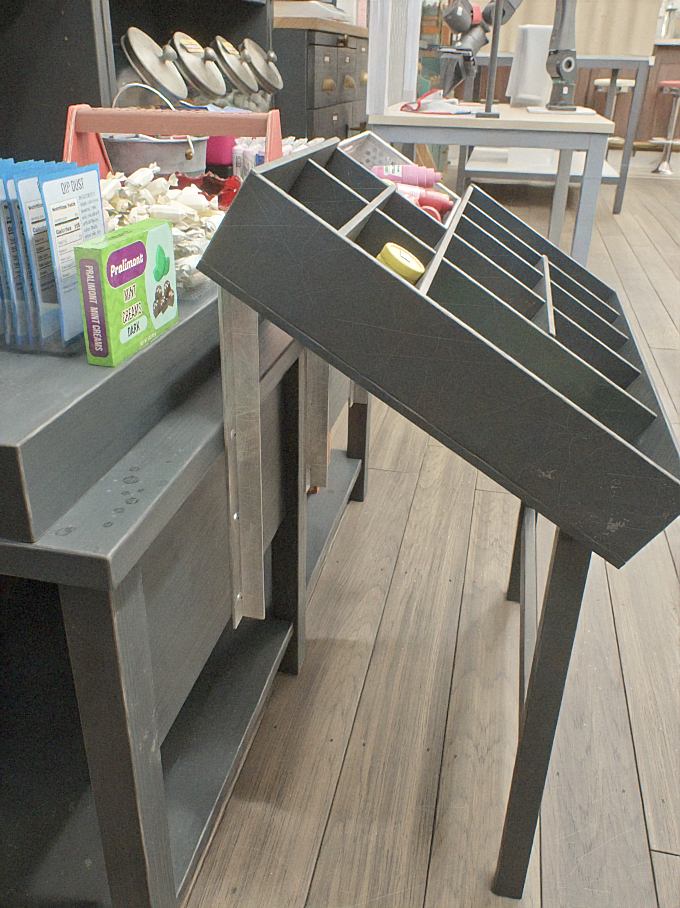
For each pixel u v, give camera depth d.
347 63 2.448
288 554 1.085
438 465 1.807
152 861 0.659
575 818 0.967
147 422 0.642
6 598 1.170
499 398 0.597
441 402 0.608
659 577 1.429
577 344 0.846
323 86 2.188
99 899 0.756
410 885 0.883
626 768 1.038
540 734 0.761
